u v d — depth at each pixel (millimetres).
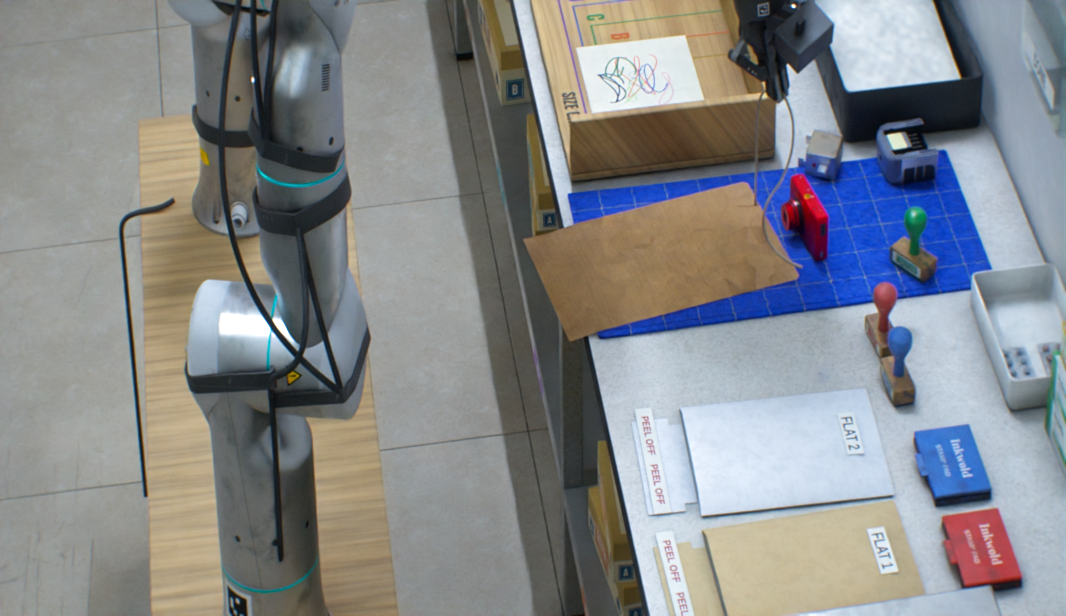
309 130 3242
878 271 3927
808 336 3838
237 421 3404
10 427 4998
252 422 3410
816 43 3721
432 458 4919
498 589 4688
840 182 4073
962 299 3887
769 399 3737
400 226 5382
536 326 4783
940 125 4152
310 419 3941
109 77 5752
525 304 4844
